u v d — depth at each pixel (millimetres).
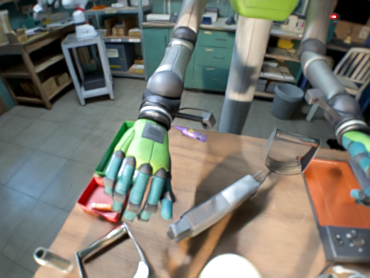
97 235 343
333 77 401
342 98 332
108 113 1935
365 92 1652
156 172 235
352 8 1531
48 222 1056
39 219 1066
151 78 334
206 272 144
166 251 323
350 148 261
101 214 356
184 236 301
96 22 2470
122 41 2171
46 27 2025
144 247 328
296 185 419
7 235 968
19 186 1247
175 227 301
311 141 368
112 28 2172
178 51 455
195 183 436
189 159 492
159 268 301
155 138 263
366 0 1438
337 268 270
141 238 341
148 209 221
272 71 1970
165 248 327
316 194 386
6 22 1461
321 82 415
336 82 382
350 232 292
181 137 556
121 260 310
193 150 516
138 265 304
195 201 401
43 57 2103
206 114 353
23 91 2150
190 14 555
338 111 323
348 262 279
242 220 364
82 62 2517
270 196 402
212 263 150
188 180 443
